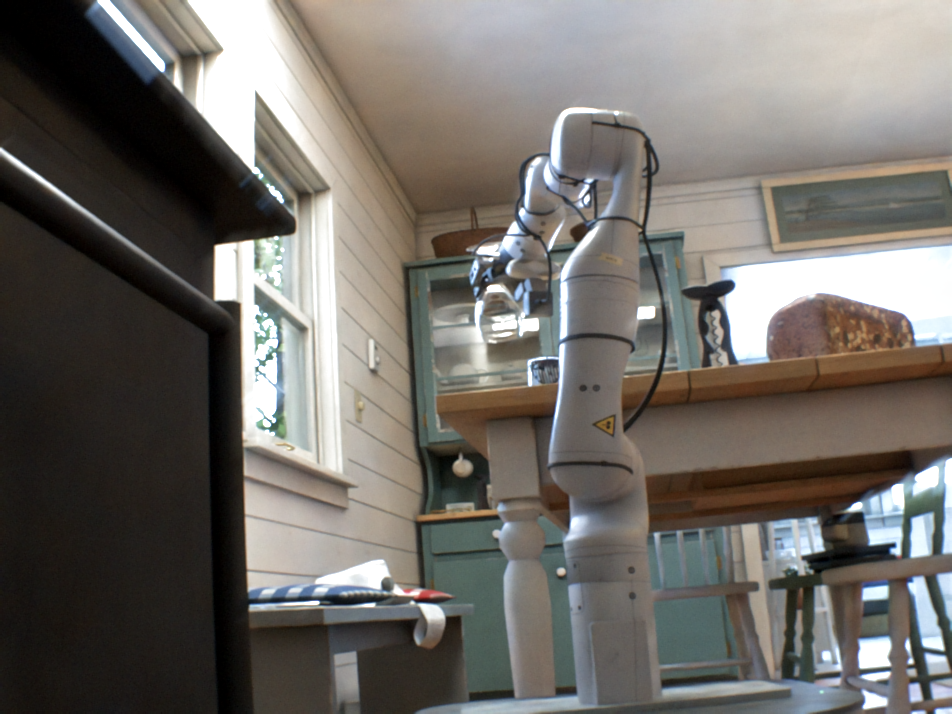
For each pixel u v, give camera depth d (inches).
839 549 92.15
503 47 139.32
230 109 99.62
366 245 155.13
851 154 180.26
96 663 14.85
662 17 133.67
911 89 156.11
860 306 59.09
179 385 19.35
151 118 18.01
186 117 18.21
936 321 233.00
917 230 178.97
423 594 92.39
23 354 14.08
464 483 181.48
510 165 177.86
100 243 11.62
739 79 151.49
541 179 60.11
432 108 155.55
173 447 18.74
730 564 114.74
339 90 146.56
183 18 93.33
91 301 16.27
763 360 292.94
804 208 183.78
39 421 14.30
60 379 15.03
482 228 181.31
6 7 14.16
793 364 55.12
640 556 43.56
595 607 42.65
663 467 58.89
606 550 43.11
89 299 16.21
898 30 138.29
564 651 155.40
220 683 14.03
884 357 54.36
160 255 19.15
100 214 16.88
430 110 156.14
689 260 186.25
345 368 134.88
